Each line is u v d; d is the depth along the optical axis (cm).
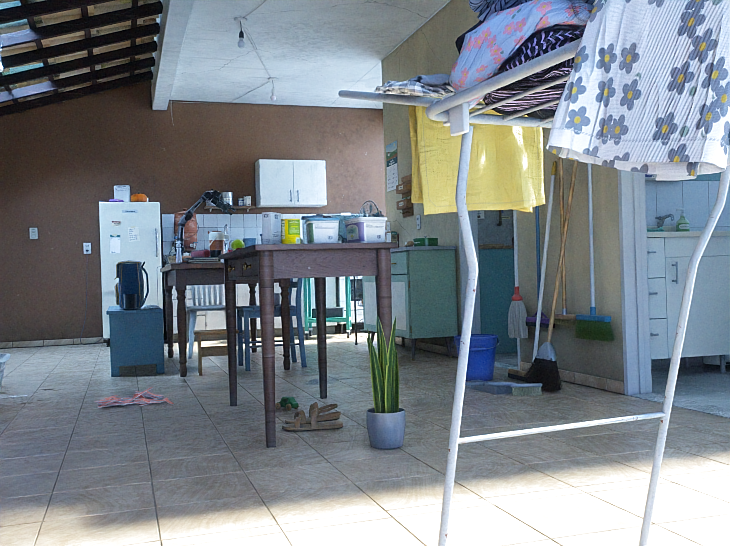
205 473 258.2
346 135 934.9
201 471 261.1
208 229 882.8
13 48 631.5
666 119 64.0
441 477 243.7
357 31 648.9
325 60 731.9
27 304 825.4
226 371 545.4
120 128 855.8
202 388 462.9
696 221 498.9
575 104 72.6
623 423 321.0
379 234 310.1
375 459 270.2
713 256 453.0
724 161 59.7
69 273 838.2
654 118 65.2
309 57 720.5
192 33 642.5
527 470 249.3
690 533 187.5
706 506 208.1
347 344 733.6
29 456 294.4
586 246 421.6
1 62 585.9
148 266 802.7
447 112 110.9
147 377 525.9
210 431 329.8
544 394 401.4
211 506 220.3
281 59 724.4
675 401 366.9
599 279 411.1
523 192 135.5
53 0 548.7
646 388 393.5
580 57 73.6
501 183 136.0
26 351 772.5
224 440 310.6
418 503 216.8
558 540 184.4
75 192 841.0
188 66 739.6
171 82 750.8
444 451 278.9
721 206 126.0
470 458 267.4
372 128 945.1
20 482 255.7
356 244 302.0
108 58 709.0
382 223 310.3
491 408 364.4
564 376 444.9
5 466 279.5
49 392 468.5
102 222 789.6
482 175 133.3
